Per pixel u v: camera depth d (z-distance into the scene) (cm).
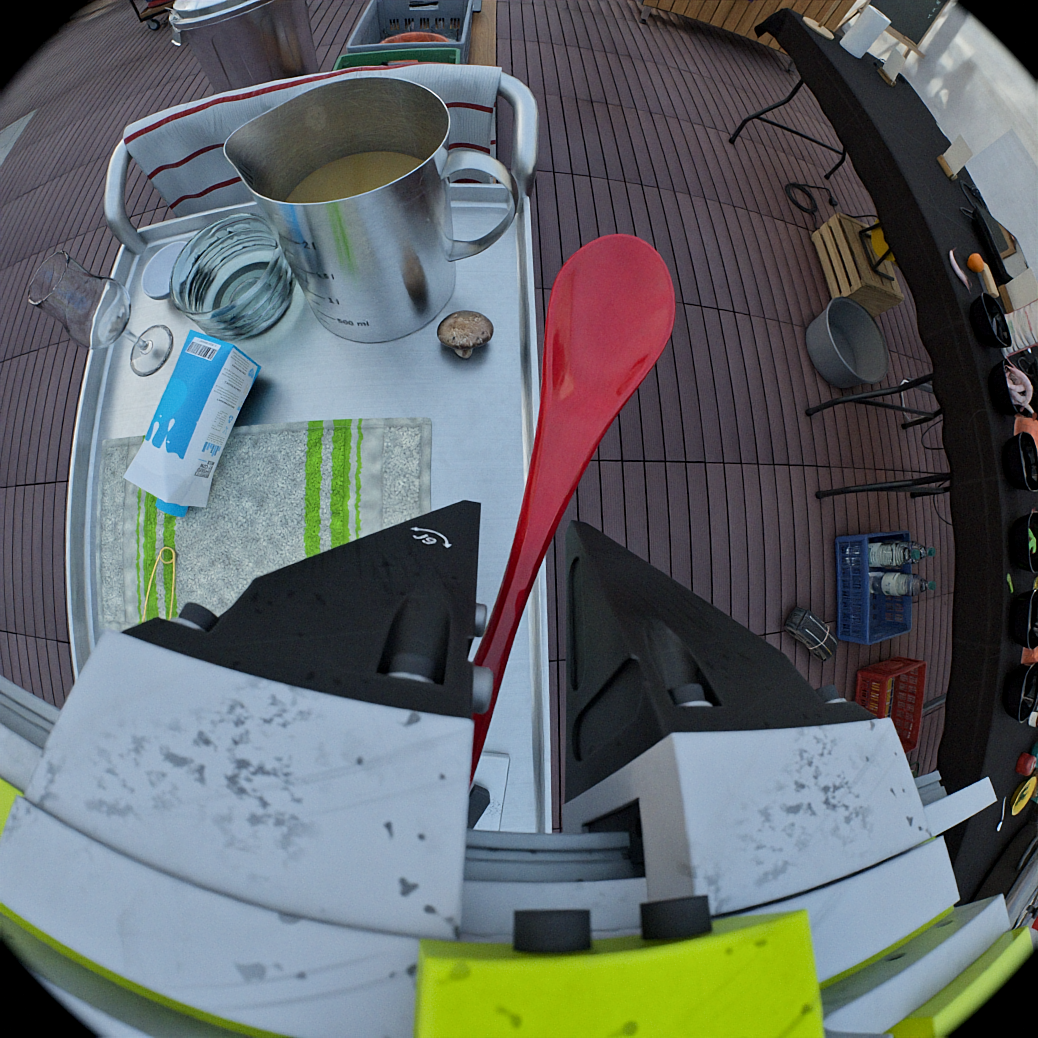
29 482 104.4
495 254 38.6
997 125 99.3
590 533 9.8
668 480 134.5
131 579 31.2
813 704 5.2
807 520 140.9
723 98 161.4
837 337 151.0
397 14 75.6
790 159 162.1
